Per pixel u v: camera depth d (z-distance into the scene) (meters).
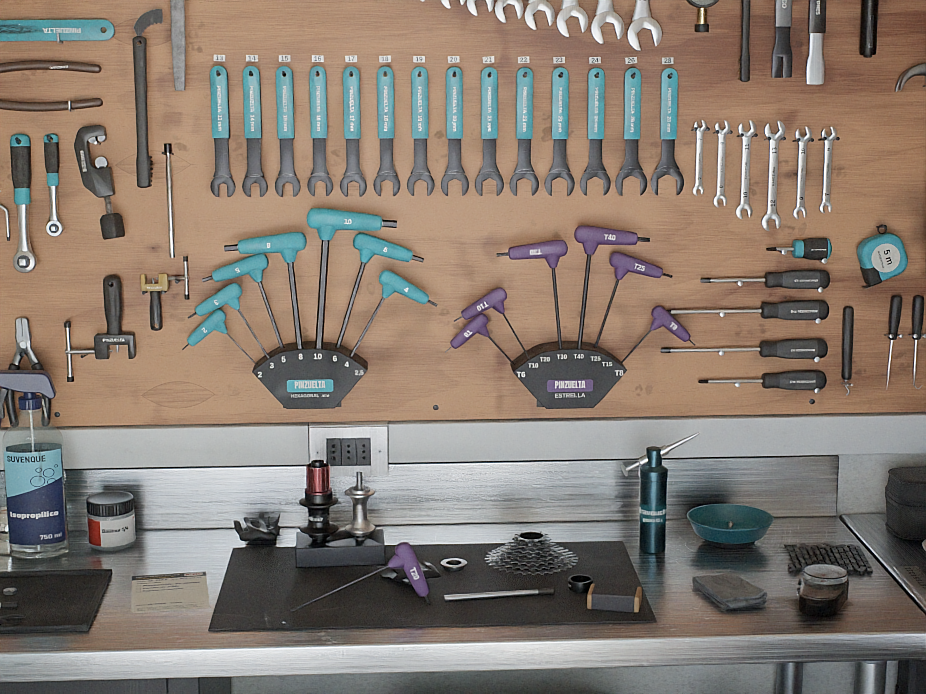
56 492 2.399
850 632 2.121
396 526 2.562
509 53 2.432
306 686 2.643
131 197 2.449
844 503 2.622
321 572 2.347
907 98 2.474
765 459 2.575
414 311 2.506
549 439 2.545
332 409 2.531
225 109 2.403
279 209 2.463
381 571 2.331
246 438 2.522
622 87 2.450
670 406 2.556
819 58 2.428
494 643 2.098
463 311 2.448
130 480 2.533
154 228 2.460
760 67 2.454
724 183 2.469
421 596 2.206
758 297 2.527
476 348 2.522
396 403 2.534
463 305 2.507
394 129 2.447
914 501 2.459
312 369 2.455
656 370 2.543
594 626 2.146
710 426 2.553
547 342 2.526
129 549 2.461
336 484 2.550
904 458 2.611
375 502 2.559
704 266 2.513
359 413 2.535
